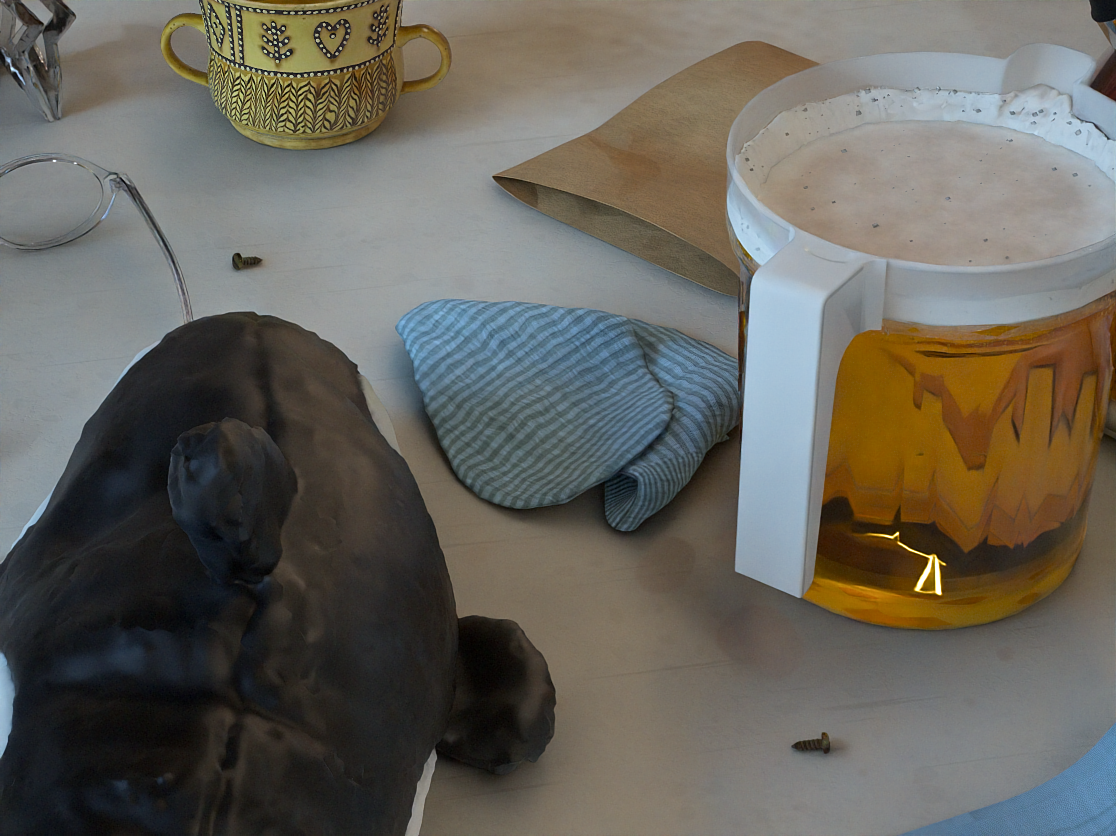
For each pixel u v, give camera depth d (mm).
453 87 1247
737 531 894
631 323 1082
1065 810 863
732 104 1218
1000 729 901
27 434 1031
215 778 759
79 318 1094
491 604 952
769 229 901
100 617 810
